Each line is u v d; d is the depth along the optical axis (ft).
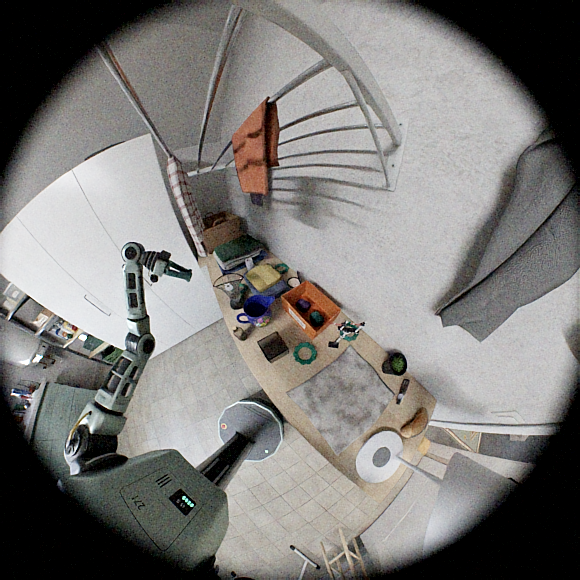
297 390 1.042
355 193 0.833
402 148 0.325
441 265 0.491
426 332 0.714
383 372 1.057
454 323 0.356
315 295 1.798
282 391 1.046
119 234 0.993
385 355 1.213
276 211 1.929
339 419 0.762
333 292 1.758
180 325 3.279
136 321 0.643
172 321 2.972
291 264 2.385
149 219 1.376
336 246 1.341
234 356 3.682
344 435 0.617
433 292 0.600
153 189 1.123
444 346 0.541
